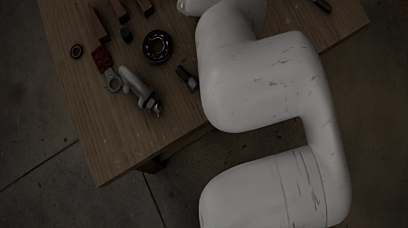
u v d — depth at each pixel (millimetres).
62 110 1598
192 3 545
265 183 328
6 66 1633
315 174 322
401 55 1677
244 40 371
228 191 334
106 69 798
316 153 334
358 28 836
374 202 1547
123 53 813
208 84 349
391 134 1604
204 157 1573
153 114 790
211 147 1581
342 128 1605
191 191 1547
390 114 1621
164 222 1526
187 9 559
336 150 318
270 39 351
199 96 798
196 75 806
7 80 1620
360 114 1618
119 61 809
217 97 341
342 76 1649
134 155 773
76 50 813
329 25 835
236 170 352
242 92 334
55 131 1580
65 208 1521
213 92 343
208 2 545
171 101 795
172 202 1537
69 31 821
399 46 1686
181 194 1544
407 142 1599
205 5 548
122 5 834
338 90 1636
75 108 789
